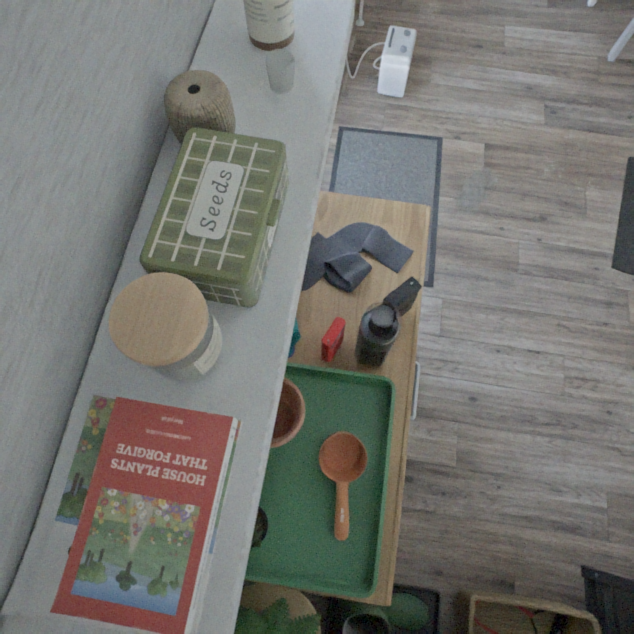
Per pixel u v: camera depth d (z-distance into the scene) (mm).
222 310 519
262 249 492
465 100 2336
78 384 498
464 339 1907
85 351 503
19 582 428
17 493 420
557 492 1701
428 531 1663
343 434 949
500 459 1744
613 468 1726
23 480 426
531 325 1925
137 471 430
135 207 564
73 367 484
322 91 626
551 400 1818
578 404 1811
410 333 1047
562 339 1902
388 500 928
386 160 2207
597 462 1735
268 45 640
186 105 529
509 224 2089
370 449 959
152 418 447
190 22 631
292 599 1175
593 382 1840
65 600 394
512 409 1808
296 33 664
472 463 1741
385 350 887
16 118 352
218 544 438
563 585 1596
